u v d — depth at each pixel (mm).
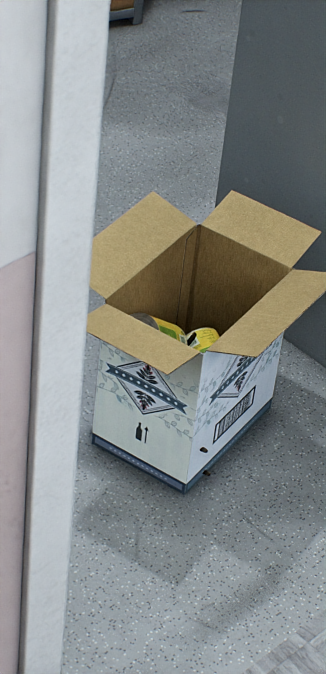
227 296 2726
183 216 2674
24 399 1487
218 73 3594
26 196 1334
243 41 2697
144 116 3441
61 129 1301
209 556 2540
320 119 2644
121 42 3655
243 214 2686
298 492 2661
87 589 2468
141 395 2566
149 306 2658
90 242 1429
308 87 2633
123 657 2379
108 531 2560
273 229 2663
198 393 2490
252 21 2662
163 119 3439
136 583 2486
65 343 1466
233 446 2727
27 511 1585
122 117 3430
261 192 2822
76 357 1491
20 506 1579
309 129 2672
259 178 2810
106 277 2537
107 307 2494
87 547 2531
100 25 1268
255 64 2699
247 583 2506
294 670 2389
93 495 2614
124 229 2617
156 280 2636
